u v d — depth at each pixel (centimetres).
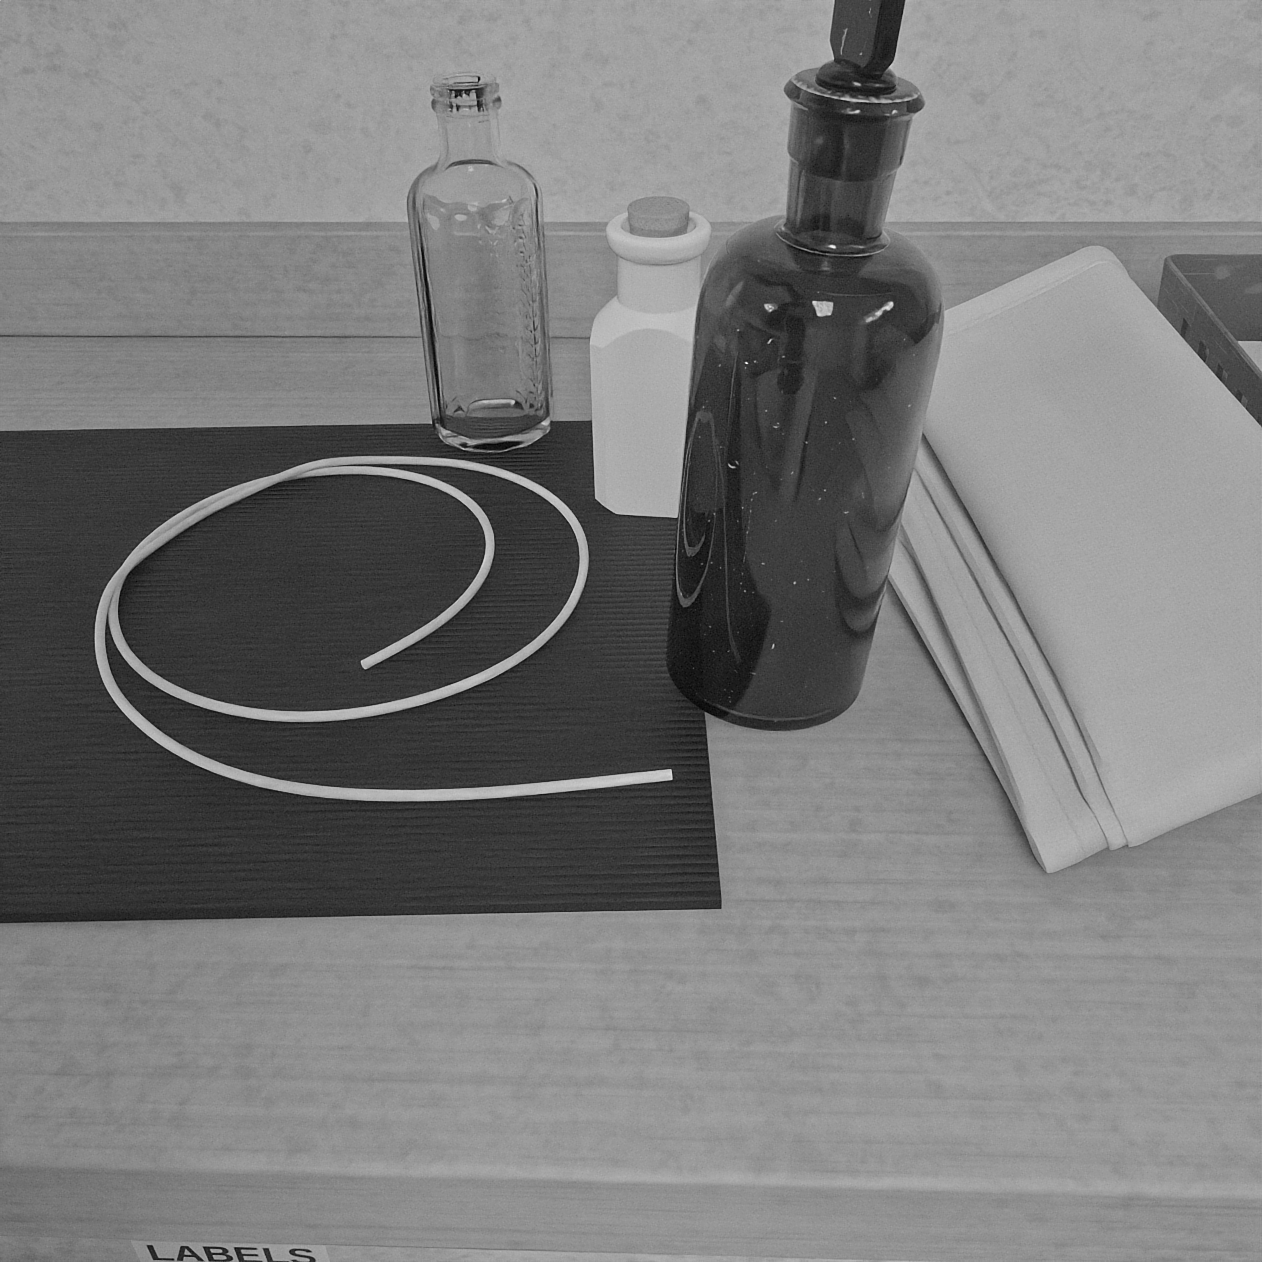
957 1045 34.0
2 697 45.6
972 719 43.1
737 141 65.8
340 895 38.0
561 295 69.1
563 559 52.2
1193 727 37.4
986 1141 31.8
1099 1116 32.3
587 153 66.4
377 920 37.7
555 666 46.6
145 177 67.9
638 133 65.7
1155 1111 32.4
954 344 50.7
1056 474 44.7
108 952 36.9
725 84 64.2
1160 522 42.2
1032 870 39.0
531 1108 32.7
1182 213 67.1
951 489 48.6
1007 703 41.1
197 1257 39.1
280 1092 33.2
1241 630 38.6
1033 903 37.9
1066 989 35.4
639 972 36.1
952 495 48.3
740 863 39.3
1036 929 37.1
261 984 35.9
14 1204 32.9
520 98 64.9
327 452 59.7
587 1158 31.6
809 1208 31.7
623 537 53.5
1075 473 44.6
